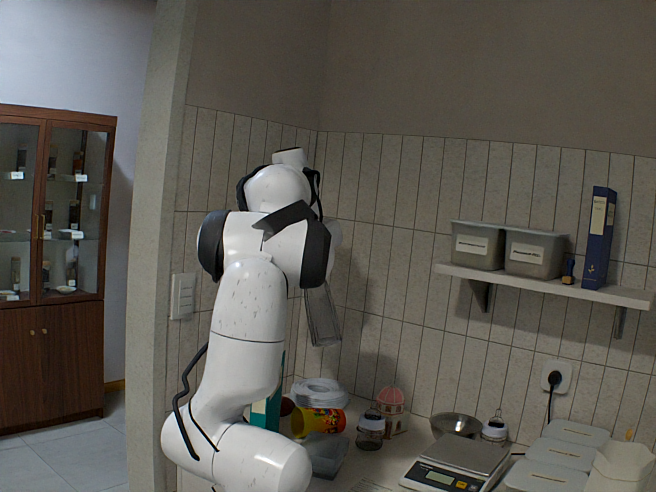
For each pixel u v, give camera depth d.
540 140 1.426
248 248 0.859
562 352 1.402
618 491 0.846
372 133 1.725
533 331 1.450
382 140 1.706
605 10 1.286
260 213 0.905
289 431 1.460
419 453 1.390
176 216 1.425
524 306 1.465
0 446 2.547
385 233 1.708
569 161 1.382
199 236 0.881
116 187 3.514
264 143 1.650
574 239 1.381
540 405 1.436
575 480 1.023
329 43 1.807
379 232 1.720
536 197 1.439
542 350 1.435
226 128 1.519
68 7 2.960
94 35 3.164
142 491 1.490
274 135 1.680
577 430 1.296
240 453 0.780
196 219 1.482
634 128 1.272
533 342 1.450
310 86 1.780
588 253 1.191
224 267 0.860
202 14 1.379
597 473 0.892
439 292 1.610
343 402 1.625
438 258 1.610
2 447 2.544
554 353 1.415
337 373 1.821
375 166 1.722
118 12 3.268
